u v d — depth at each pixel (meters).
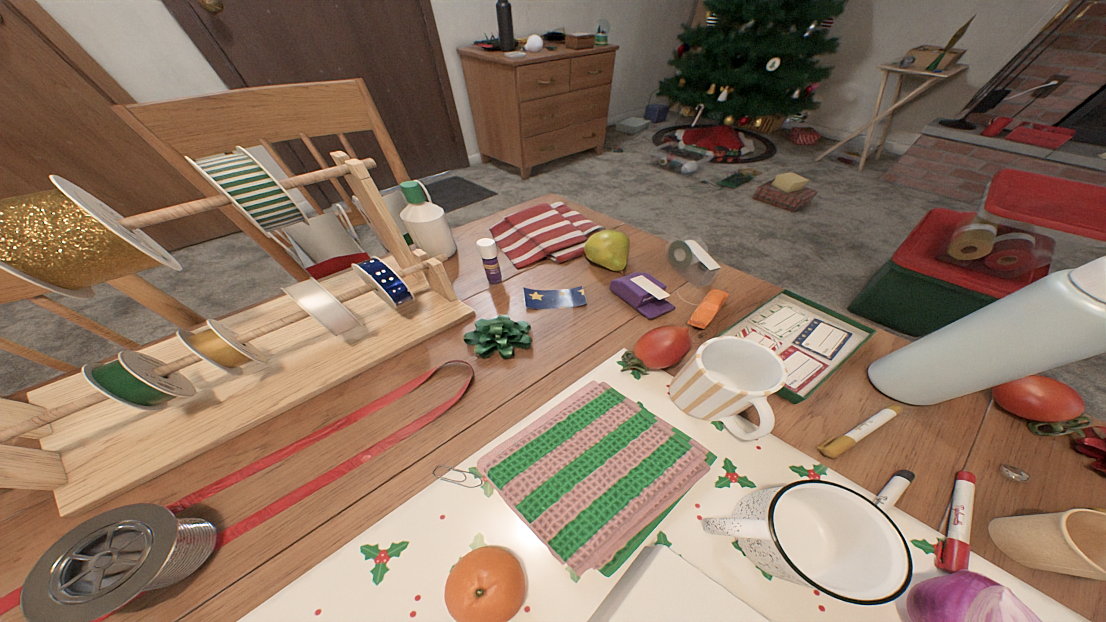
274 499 0.317
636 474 0.317
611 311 0.490
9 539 0.292
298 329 0.438
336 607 0.267
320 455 0.345
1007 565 0.295
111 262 0.269
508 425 0.371
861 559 0.263
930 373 0.349
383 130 0.760
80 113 1.235
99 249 0.259
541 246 0.557
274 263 1.643
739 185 2.290
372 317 0.454
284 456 0.343
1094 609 0.277
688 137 2.801
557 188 2.208
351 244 0.779
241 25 1.327
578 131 2.257
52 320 1.375
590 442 0.337
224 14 1.284
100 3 1.113
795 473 0.343
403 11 1.600
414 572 0.283
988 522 0.318
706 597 0.226
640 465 0.323
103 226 0.255
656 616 0.219
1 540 0.291
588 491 0.306
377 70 1.693
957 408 0.397
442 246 0.533
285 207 0.319
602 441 0.338
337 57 1.567
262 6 1.327
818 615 0.270
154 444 0.336
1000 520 0.311
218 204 0.311
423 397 0.391
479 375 0.413
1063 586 0.286
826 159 2.610
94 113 1.254
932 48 2.143
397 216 0.806
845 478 0.341
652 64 2.817
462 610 0.235
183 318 0.476
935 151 2.138
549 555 0.292
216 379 0.386
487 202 2.071
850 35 2.443
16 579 0.274
